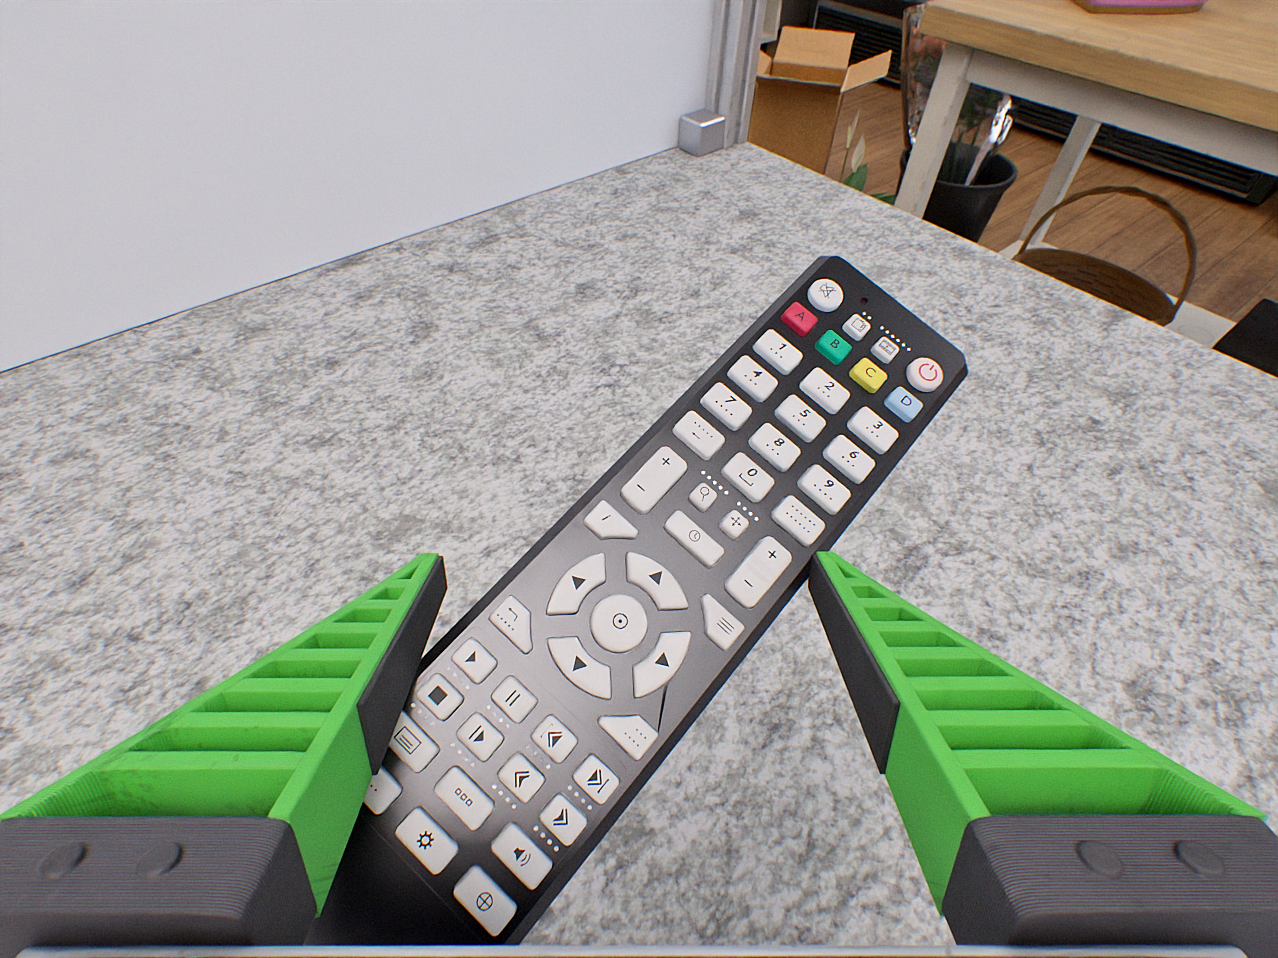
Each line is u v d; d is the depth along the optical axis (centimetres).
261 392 36.6
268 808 9.5
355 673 11.1
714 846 21.9
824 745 24.1
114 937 7.5
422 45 41.3
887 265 46.3
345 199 43.8
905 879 21.3
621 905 20.8
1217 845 8.0
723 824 22.3
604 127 53.2
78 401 36.0
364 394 36.6
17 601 27.7
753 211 51.4
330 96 39.8
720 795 22.9
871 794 23.0
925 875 9.6
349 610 12.9
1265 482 33.0
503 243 47.7
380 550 29.7
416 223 47.9
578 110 50.9
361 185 43.9
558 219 50.1
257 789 9.4
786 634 27.1
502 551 29.7
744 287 44.2
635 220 50.2
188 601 27.8
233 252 41.4
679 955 7.4
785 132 173.7
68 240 35.9
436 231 48.7
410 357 38.8
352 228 45.2
